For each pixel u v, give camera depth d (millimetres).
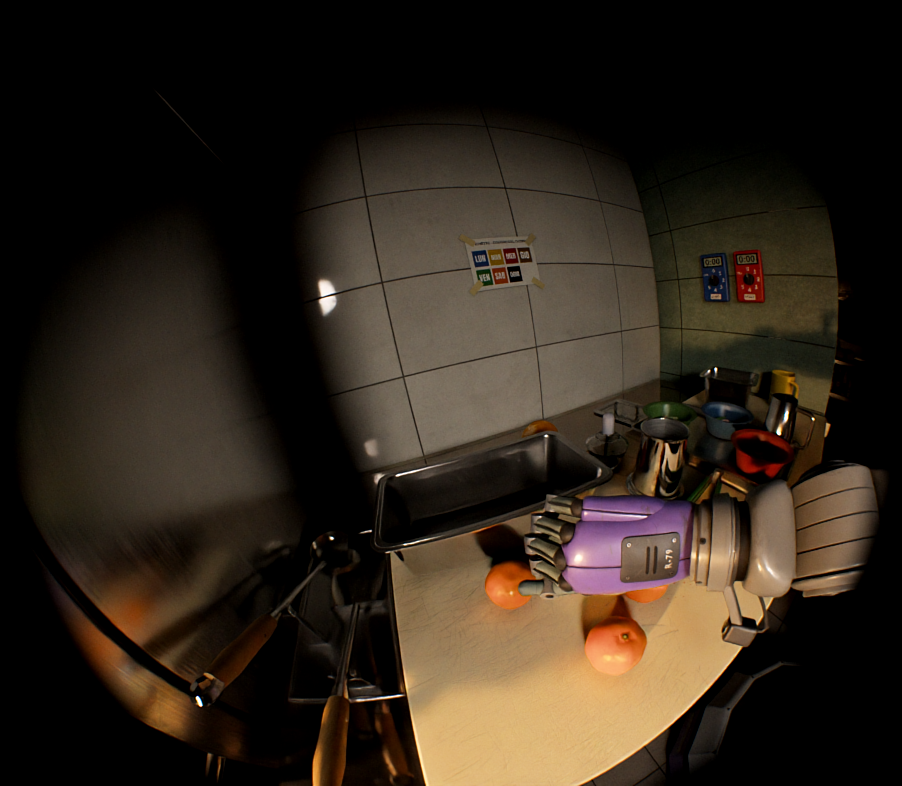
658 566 108
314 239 497
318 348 573
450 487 418
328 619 262
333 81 334
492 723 114
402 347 626
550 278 672
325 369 590
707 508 99
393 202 518
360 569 353
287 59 239
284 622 199
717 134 235
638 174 607
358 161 458
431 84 405
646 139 476
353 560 376
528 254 635
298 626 205
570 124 529
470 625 225
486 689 149
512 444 426
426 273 592
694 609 145
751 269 374
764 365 434
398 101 412
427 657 192
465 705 135
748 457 252
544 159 559
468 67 396
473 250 598
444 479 414
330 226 498
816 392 260
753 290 394
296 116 355
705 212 449
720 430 375
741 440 303
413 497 411
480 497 431
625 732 68
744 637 55
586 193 621
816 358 246
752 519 70
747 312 450
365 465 681
